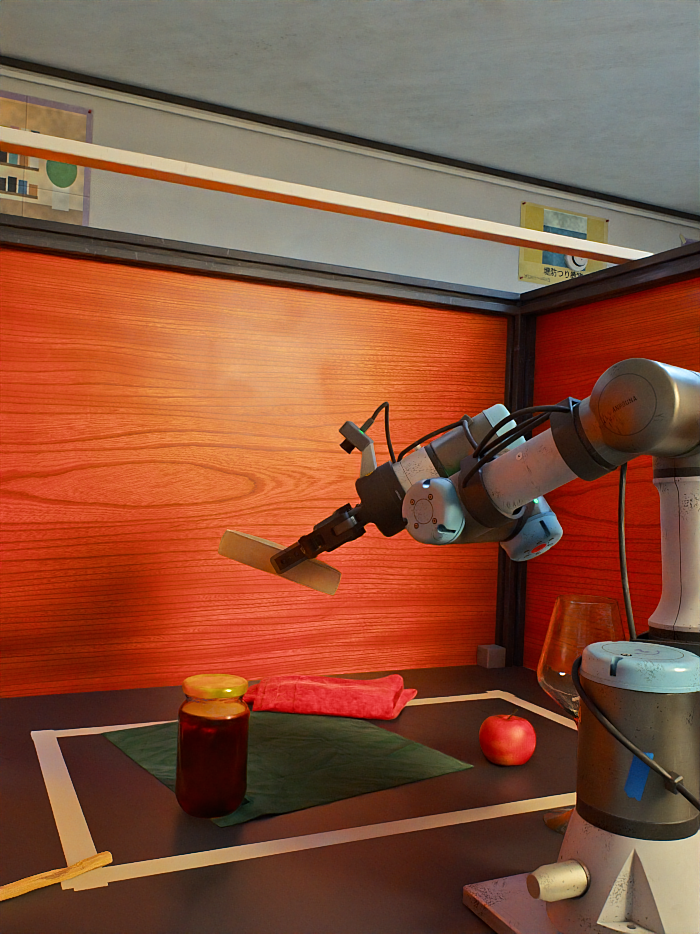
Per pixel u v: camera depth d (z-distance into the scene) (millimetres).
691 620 696
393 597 1500
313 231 2764
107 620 1290
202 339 1348
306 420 1425
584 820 629
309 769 980
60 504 1259
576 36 2127
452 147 2873
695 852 605
